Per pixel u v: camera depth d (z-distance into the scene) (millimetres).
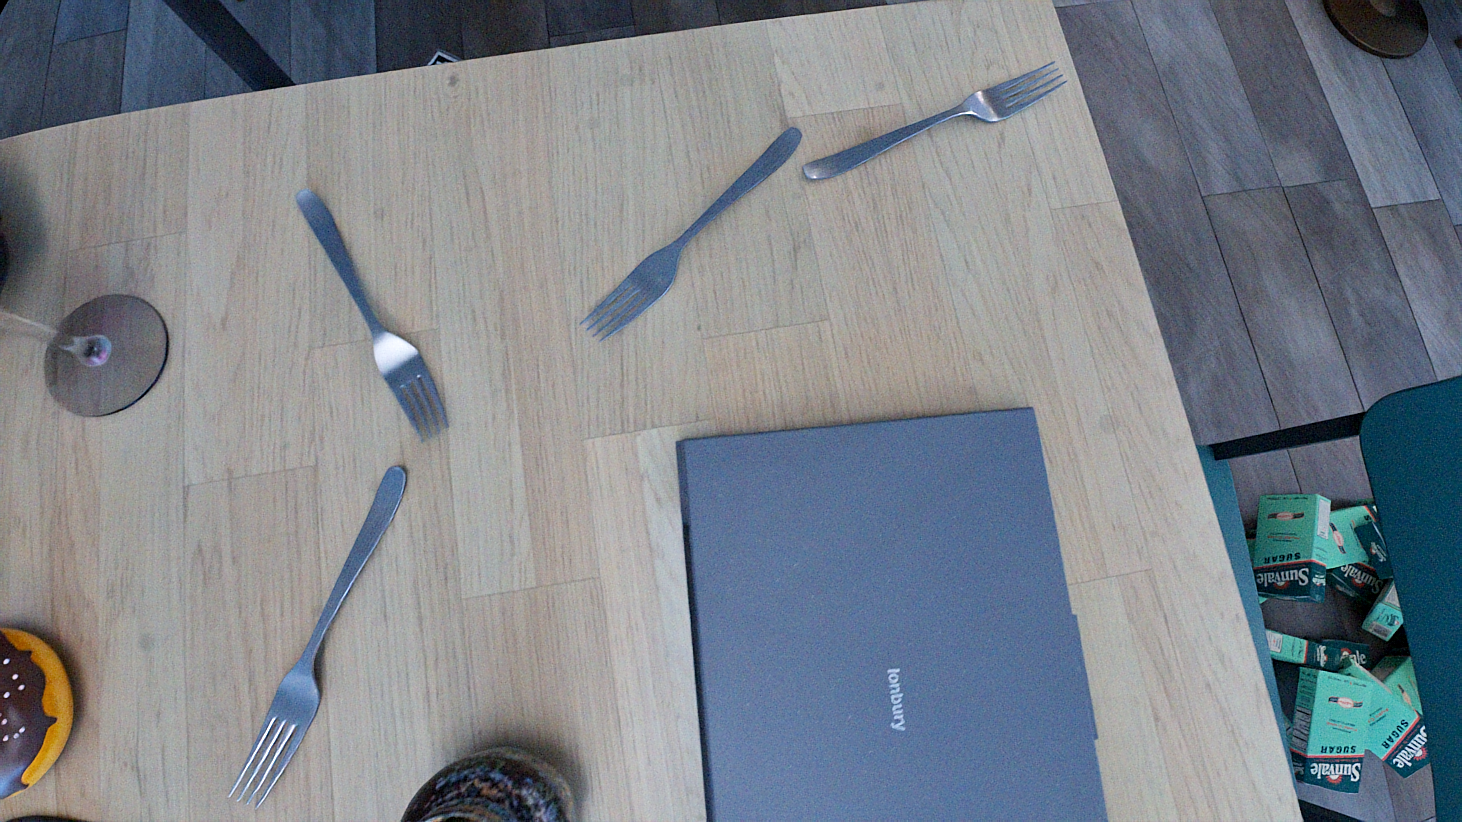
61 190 436
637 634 383
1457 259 1255
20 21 1328
